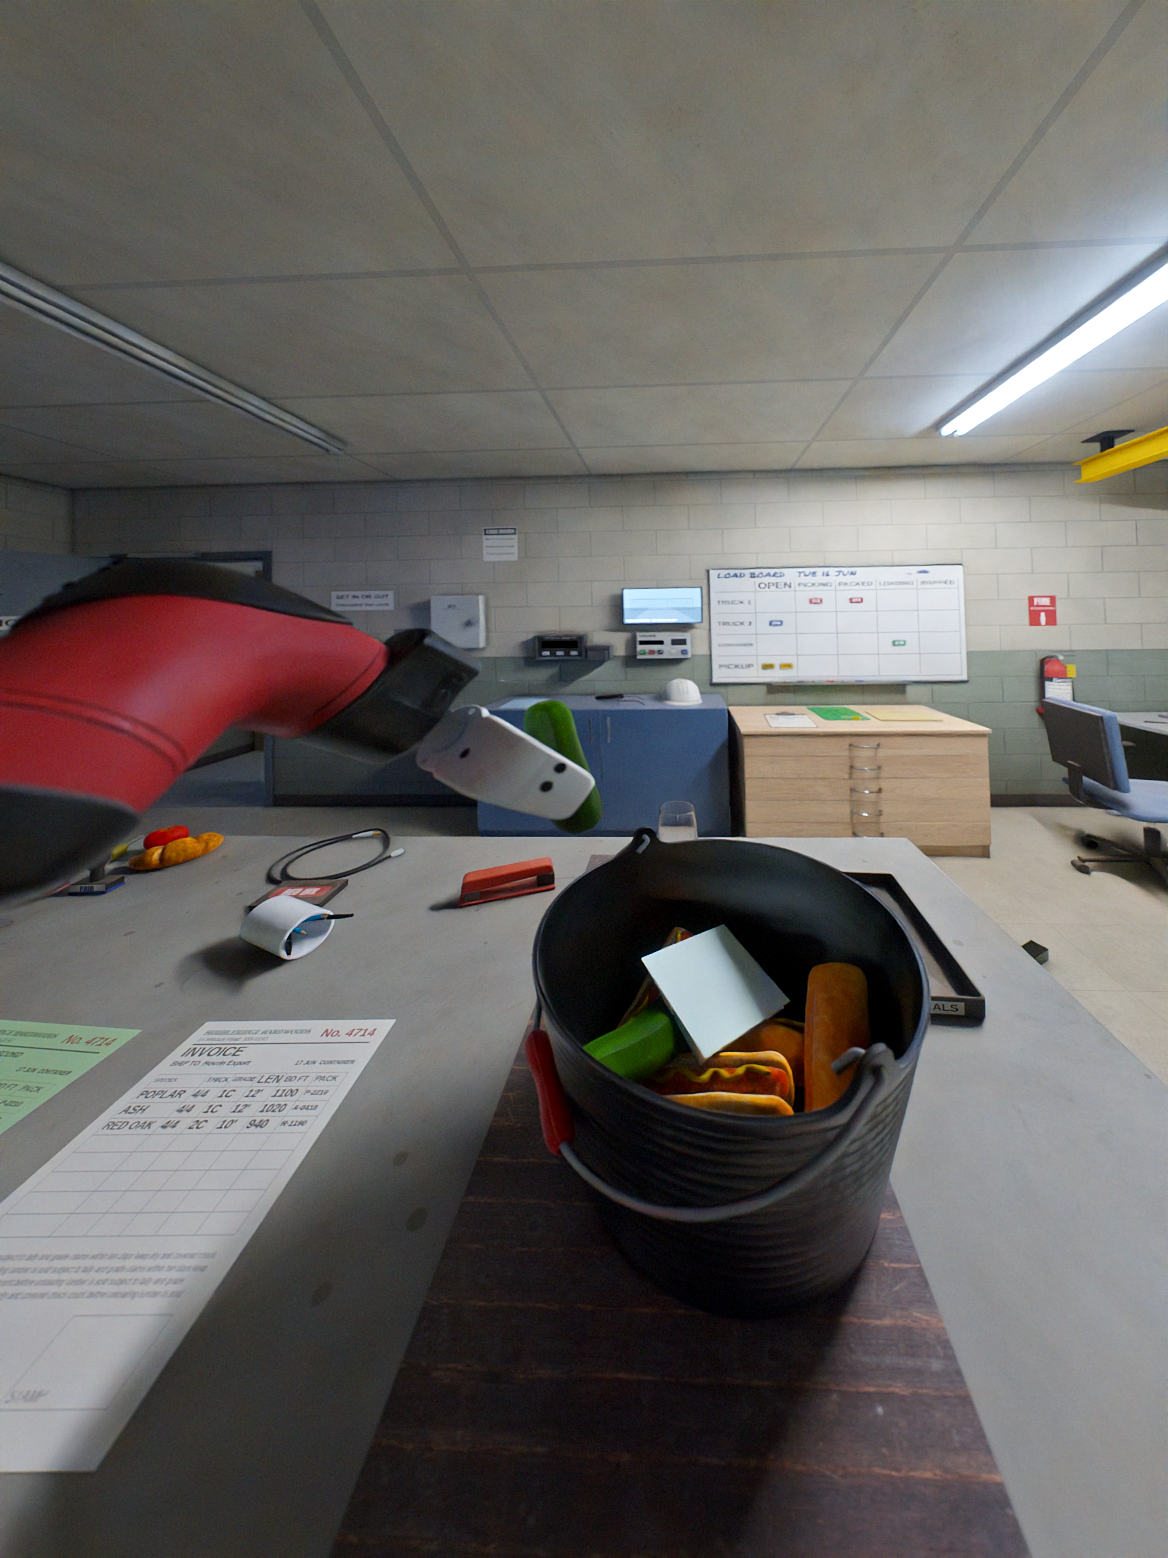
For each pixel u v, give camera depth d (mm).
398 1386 271
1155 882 1934
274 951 607
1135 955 1523
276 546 2923
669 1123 266
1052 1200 354
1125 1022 1274
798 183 962
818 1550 222
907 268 1201
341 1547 224
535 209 1014
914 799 2148
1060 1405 262
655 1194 284
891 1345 284
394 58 740
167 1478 244
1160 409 2055
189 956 631
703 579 2816
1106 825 2463
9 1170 384
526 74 764
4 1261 328
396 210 1011
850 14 694
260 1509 235
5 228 1042
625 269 1190
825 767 2167
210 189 956
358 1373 277
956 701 2745
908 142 882
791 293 1287
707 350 1553
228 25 696
